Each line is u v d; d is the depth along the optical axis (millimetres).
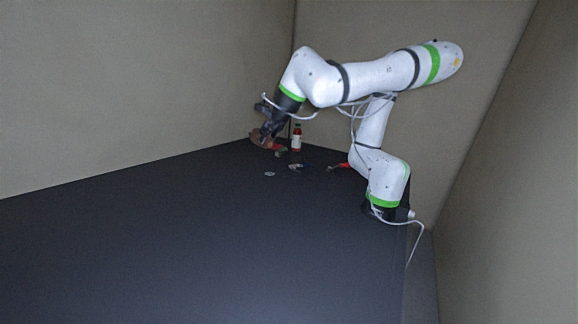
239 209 814
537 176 762
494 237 911
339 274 573
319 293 515
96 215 706
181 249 604
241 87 1704
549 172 708
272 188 998
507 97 1253
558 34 925
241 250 621
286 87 647
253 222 748
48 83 826
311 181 1110
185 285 503
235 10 1457
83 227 649
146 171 1043
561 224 596
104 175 966
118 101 1034
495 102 1424
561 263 557
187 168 1119
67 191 821
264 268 569
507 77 1355
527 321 604
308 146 1735
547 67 928
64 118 891
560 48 876
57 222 659
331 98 547
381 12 1676
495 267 835
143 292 478
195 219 734
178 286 499
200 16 1262
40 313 420
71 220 673
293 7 1987
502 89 1374
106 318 422
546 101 854
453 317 1043
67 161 936
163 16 1098
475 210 1189
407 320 1189
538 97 922
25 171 839
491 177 1123
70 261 535
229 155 1364
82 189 843
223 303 471
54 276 494
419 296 1338
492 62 1441
